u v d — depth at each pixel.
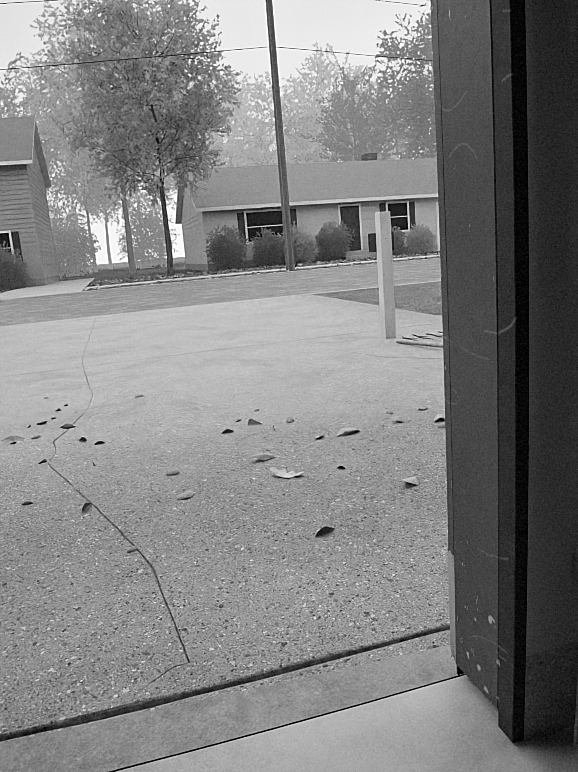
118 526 1.814
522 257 0.764
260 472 2.163
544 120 0.738
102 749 0.976
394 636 1.207
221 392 3.443
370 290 9.534
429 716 0.993
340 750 0.940
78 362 4.911
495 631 0.926
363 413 2.794
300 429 2.630
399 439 2.393
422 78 39.911
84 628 1.314
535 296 0.780
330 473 2.100
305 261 27.414
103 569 1.565
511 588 0.869
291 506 1.859
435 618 1.252
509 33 0.708
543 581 0.873
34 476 2.307
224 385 3.617
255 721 1.014
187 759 0.945
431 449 2.251
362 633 1.225
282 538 1.658
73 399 3.577
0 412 3.400
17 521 1.905
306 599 1.361
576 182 0.766
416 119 41.980
